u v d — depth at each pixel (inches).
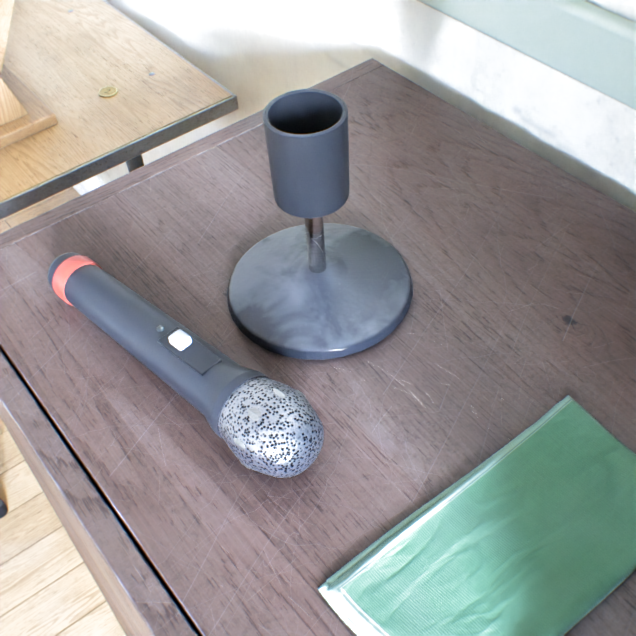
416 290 22.86
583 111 25.54
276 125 19.53
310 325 21.43
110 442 20.03
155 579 17.66
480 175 26.08
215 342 22.01
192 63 46.84
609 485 18.29
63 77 43.70
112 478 19.34
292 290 22.05
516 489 18.36
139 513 18.67
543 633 16.02
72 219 25.83
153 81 42.90
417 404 20.25
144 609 17.22
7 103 39.37
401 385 20.67
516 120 28.10
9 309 23.32
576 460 18.77
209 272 23.84
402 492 18.63
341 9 32.98
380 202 25.49
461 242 24.06
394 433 19.71
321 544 17.89
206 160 27.48
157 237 25.01
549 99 26.43
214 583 17.44
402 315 21.88
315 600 17.05
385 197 25.64
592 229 24.09
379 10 31.09
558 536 17.55
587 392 20.18
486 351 21.24
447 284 22.94
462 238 24.17
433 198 25.47
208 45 44.09
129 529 18.46
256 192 26.19
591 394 20.14
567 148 26.85
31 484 59.23
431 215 24.94
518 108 27.74
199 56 45.65
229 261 24.11
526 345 21.30
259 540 18.04
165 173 27.14
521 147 26.93
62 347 22.22
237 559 17.77
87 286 21.91
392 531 17.88
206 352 19.64
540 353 21.09
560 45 24.07
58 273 22.49
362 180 26.27
